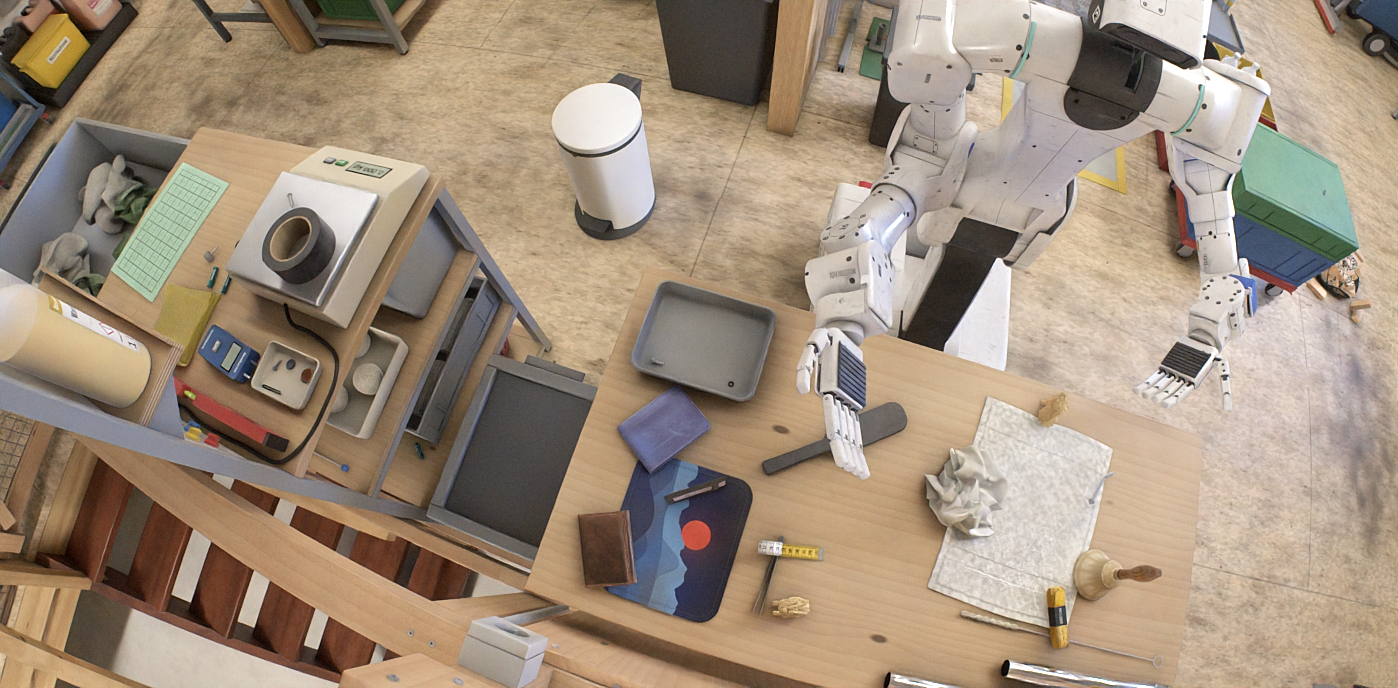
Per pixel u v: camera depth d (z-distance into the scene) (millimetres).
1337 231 1453
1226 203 842
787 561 846
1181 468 881
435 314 1166
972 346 1413
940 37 633
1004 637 797
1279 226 1555
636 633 1014
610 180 1700
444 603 753
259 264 837
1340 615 1438
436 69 2263
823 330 688
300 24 2241
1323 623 1435
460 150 2097
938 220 993
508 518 1147
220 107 2264
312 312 857
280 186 892
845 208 1549
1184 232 1826
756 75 1984
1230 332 845
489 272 1306
